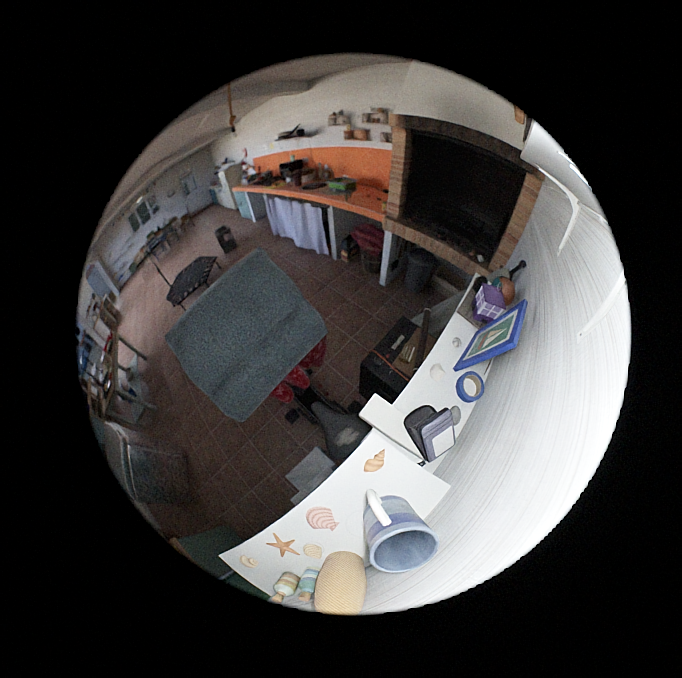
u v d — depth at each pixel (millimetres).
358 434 737
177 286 2234
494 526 85
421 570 88
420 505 235
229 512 982
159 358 1830
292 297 685
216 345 538
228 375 576
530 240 583
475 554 63
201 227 4079
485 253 1331
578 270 156
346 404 1636
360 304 2196
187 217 3936
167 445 1047
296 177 2084
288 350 677
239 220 3772
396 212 1486
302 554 173
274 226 2920
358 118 1276
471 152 942
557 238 271
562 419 107
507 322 377
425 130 687
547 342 232
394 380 990
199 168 3710
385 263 2048
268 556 156
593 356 87
